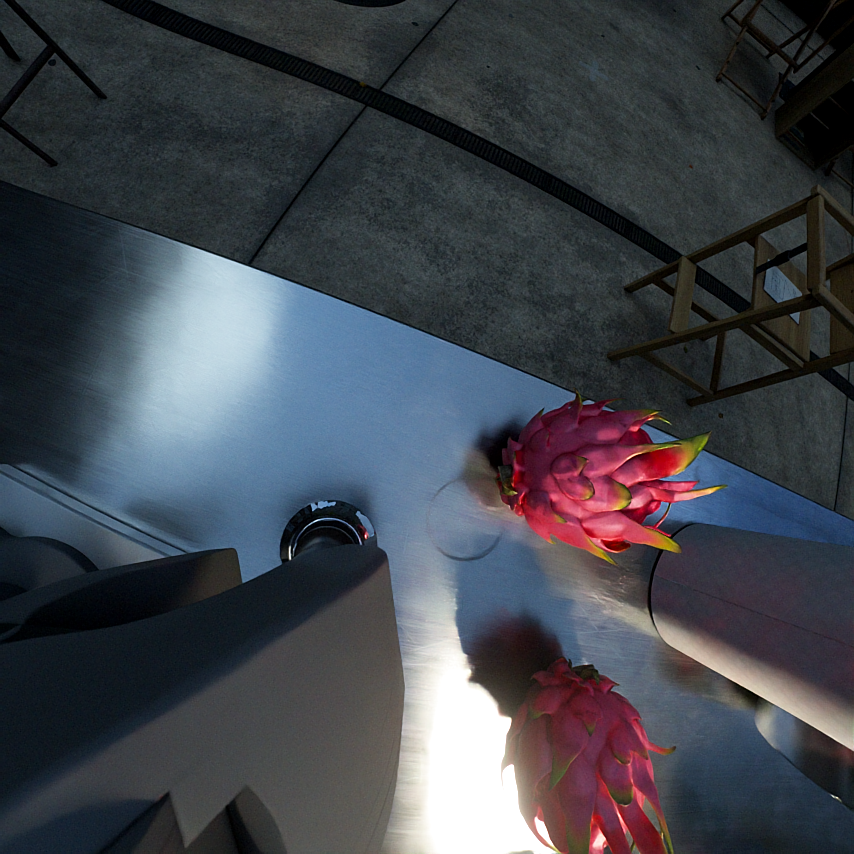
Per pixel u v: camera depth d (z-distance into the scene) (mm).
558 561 239
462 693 213
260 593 63
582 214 1420
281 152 1156
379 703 76
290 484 207
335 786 54
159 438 193
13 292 181
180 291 205
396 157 1254
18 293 181
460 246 1264
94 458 183
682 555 240
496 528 232
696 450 139
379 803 67
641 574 253
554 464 166
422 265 1220
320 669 56
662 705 245
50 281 187
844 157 2196
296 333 218
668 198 1572
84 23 1045
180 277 206
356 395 222
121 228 200
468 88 1380
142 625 50
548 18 1582
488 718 215
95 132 1015
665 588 239
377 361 227
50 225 190
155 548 174
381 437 222
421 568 218
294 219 1138
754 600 176
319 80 1225
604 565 247
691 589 219
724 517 279
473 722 212
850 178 2173
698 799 244
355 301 1151
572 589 239
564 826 133
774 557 184
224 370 206
